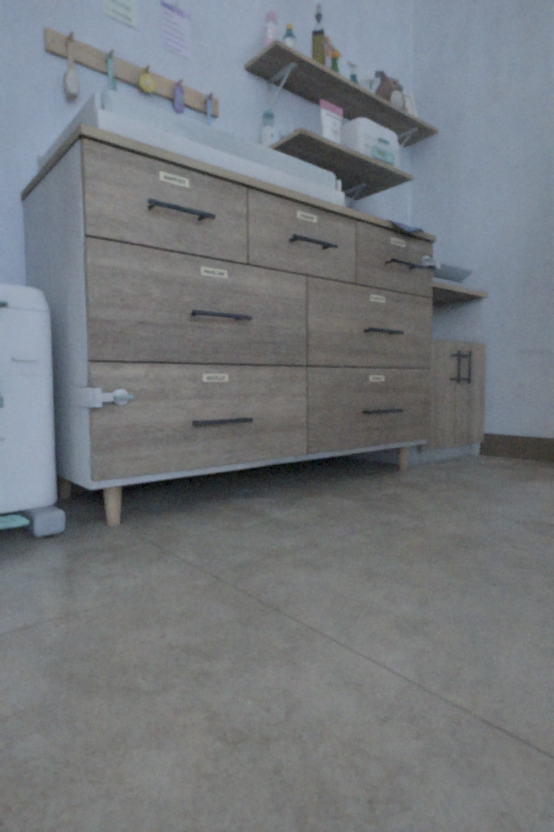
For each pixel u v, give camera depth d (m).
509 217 2.160
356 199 2.278
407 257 1.748
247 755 0.449
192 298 1.221
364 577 0.857
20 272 1.426
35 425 1.112
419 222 2.499
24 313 1.088
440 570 0.887
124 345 1.118
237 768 0.434
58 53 1.450
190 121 1.220
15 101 1.399
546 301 2.061
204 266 1.238
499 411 2.232
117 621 0.704
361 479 1.729
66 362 1.186
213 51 1.786
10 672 0.581
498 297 2.212
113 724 0.491
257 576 0.864
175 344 1.197
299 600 0.768
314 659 0.604
